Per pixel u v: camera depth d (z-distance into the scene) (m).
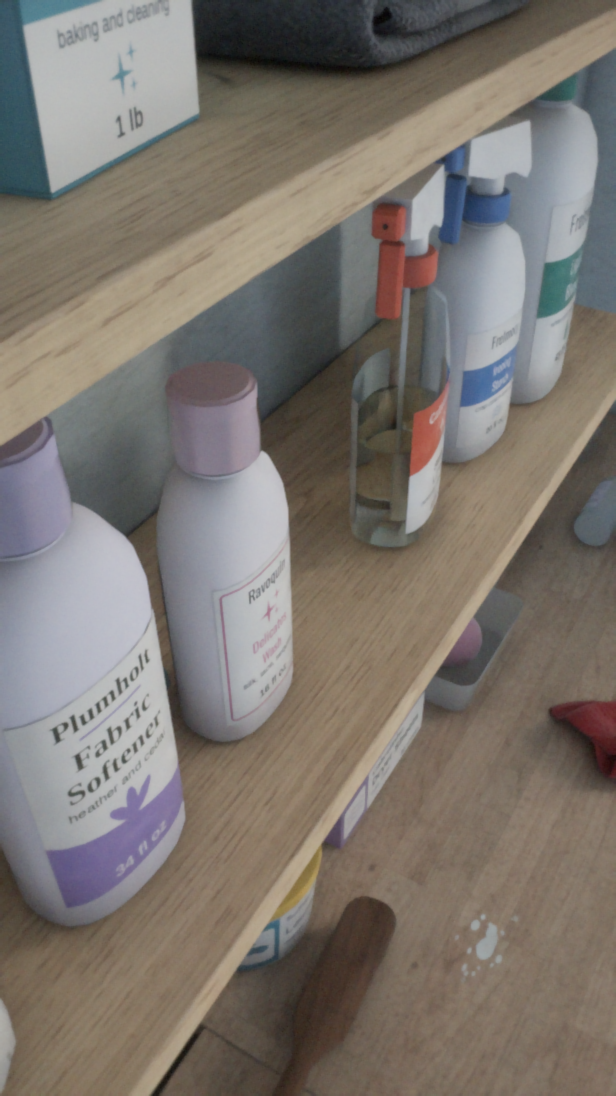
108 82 0.258
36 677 0.331
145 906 0.445
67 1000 0.409
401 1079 0.745
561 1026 0.774
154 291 0.222
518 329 0.692
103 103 0.258
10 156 0.246
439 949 0.830
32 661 0.327
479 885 0.879
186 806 0.489
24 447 0.301
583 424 0.767
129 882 0.436
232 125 0.301
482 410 0.699
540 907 0.860
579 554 1.248
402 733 0.968
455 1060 0.755
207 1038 0.772
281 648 0.512
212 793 0.495
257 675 0.497
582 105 1.269
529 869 0.890
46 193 0.249
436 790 0.963
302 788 0.496
